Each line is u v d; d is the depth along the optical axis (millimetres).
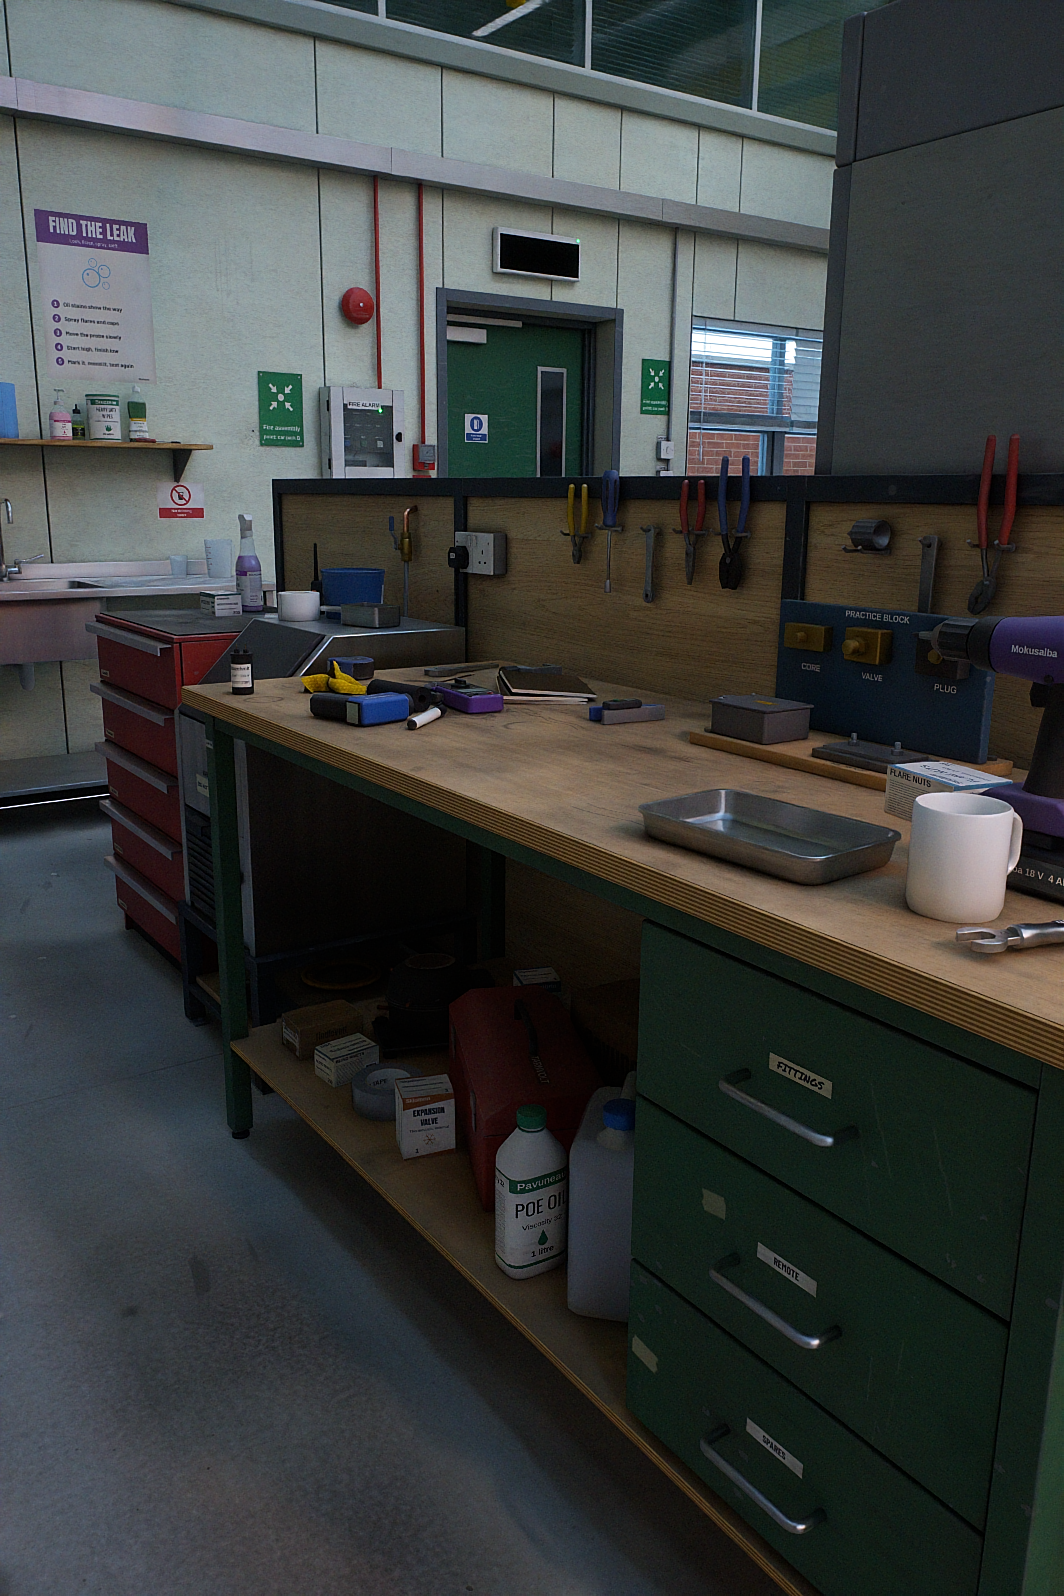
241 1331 1873
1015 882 1115
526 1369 1798
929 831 1031
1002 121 1590
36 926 3590
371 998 2813
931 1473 1033
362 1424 1689
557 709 2033
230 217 4938
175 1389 1751
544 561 2523
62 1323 1887
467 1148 1973
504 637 2683
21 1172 2301
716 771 1591
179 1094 2604
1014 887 1121
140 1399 1731
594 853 1251
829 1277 1103
